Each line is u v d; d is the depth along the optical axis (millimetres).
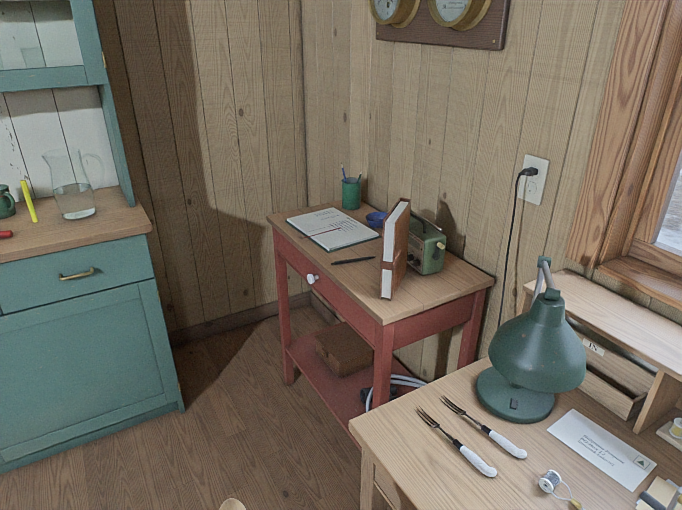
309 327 2417
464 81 1250
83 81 1366
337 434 1803
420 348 1754
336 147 1949
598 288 1005
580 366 614
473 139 1273
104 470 1648
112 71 1673
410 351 1822
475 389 969
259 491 1583
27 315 1410
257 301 2425
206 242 2142
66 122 1635
